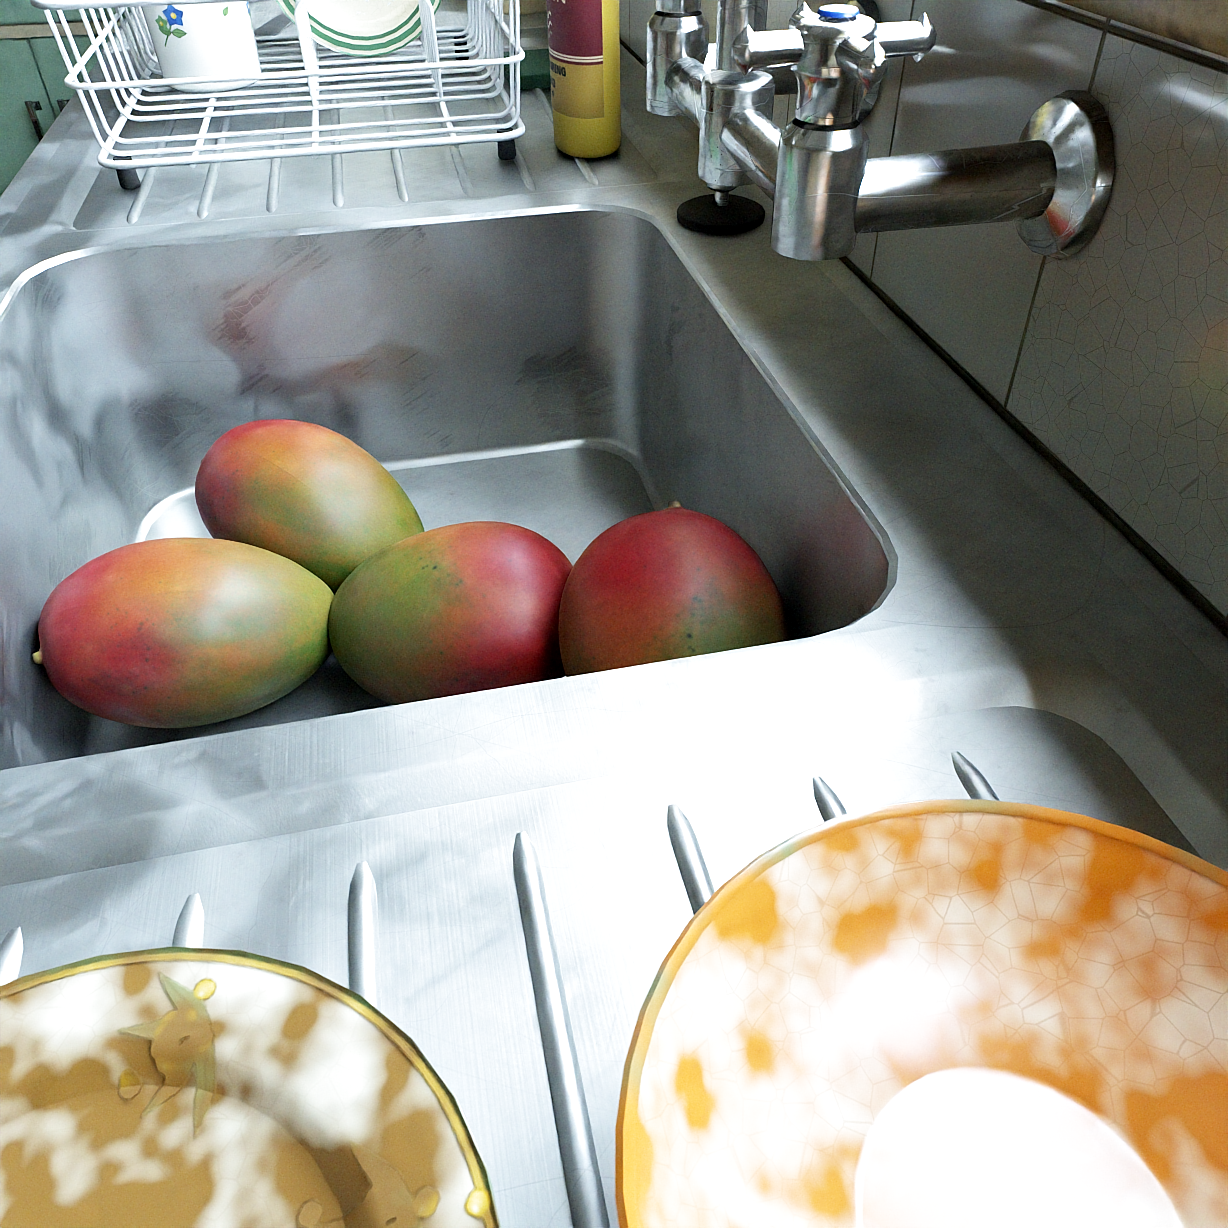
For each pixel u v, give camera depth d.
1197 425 0.344
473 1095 0.234
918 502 0.404
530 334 0.718
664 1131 0.191
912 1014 0.231
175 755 0.307
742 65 0.337
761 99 0.430
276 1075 0.208
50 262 0.612
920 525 0.392
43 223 0.659
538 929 0.264
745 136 0.415
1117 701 0.319
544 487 0.729
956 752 0.312
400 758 0.305
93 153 0.778
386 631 0.502
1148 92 0.343
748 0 0.409
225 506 0.580
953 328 0.488
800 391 0.475
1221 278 0.324
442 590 0.496
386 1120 0.199
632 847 0.286
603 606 0.455
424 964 0.260
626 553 0.458
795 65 0.342
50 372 0.604
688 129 0.802
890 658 0.335
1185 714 0.314
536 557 0.511
